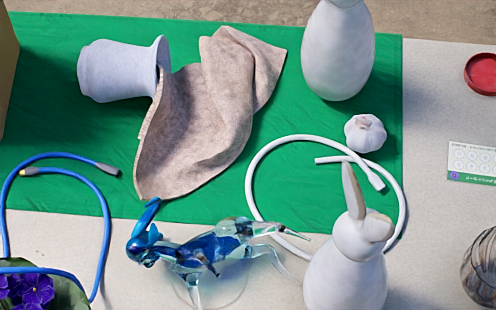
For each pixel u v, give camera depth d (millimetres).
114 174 1093
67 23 1213
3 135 1130
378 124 1088
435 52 1186
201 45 1143
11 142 1125
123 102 1151
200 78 1134
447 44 1193
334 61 1045
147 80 1089
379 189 1079
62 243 1060
